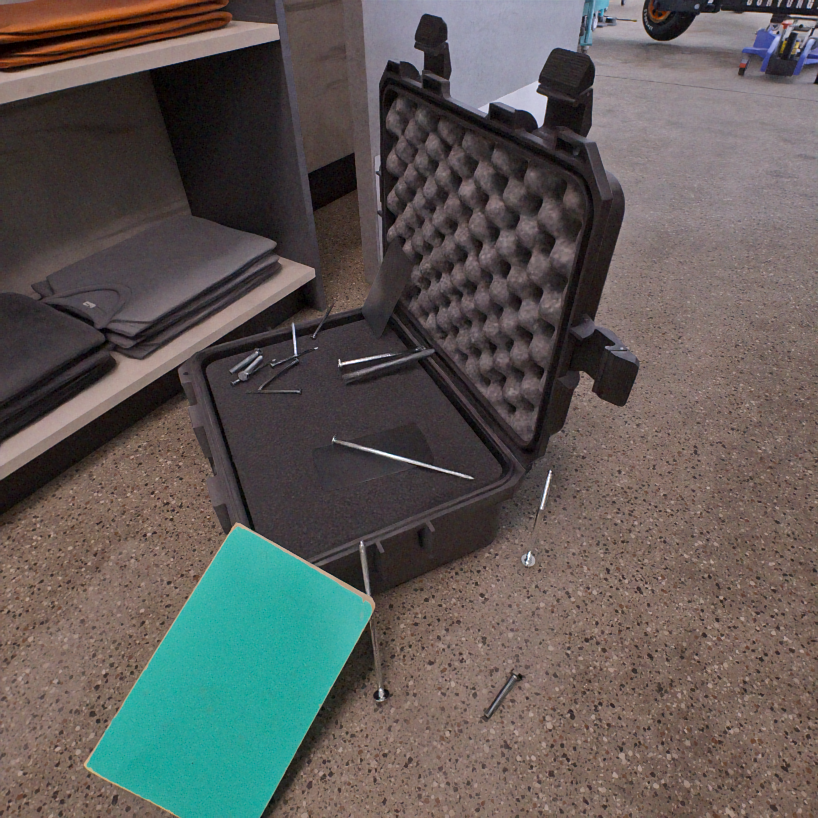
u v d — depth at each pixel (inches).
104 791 19.51
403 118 25.79
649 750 20.12
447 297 26.37
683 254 48.40
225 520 23.28
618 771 19.66
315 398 27.95
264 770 18.23
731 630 23.38
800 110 81.12
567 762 19.90
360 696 21.75
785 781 19.29
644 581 25.17
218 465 24.15
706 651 22.75
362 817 18.82
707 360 37.17
